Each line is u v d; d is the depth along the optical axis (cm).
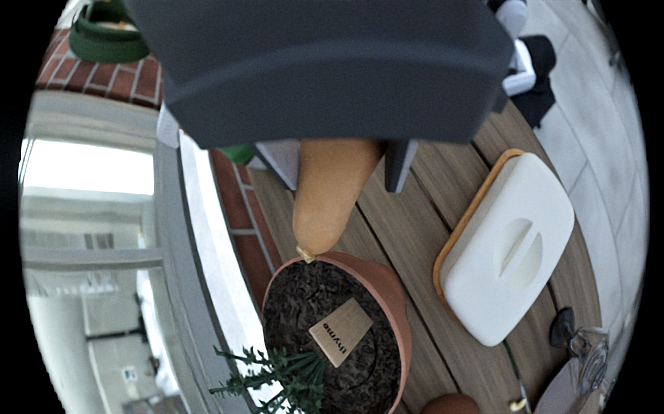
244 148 29.6
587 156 44.6
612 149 29.3
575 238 13.0
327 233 11.8
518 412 14.2
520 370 15.6
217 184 42.0
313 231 11.6
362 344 16.2
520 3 20.2
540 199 12.5
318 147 10.7
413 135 5.1
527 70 42.9
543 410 11.1
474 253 16.0
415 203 25.1
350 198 11.7
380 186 27.5
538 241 12.6
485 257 15.4
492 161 20.0
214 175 42.6
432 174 24.0
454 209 22.5
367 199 28.5
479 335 15.1
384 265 26.2
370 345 15.9
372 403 15.4
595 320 8.6
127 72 29.8
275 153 9.3
